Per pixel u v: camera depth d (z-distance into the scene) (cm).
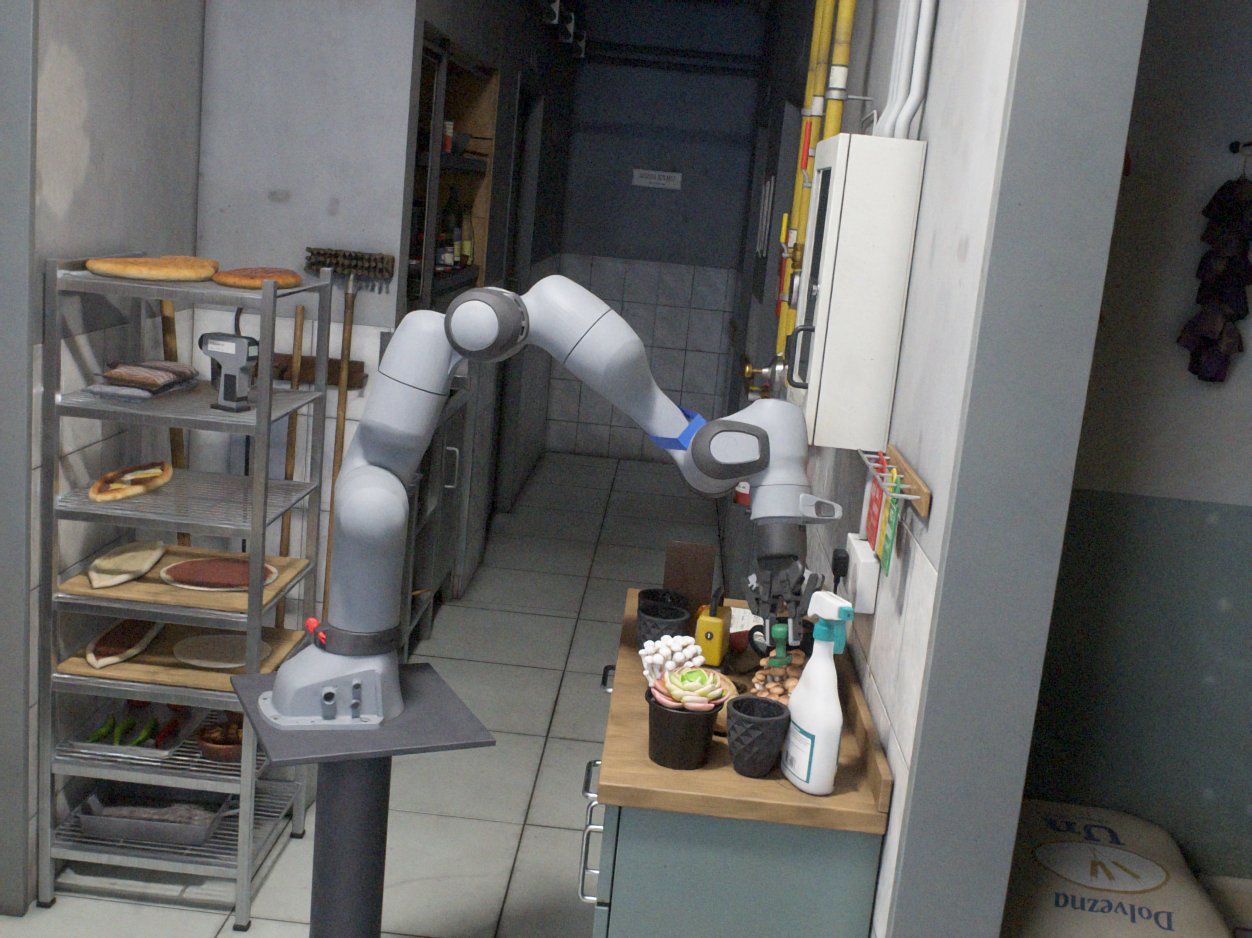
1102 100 150.6
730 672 230.3
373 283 365.4
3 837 293.7
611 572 610.8
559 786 389.4
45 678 291.8
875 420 214.6
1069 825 222.1
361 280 365.4
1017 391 157.0
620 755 192.2
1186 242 226.2
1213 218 220.5
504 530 665.2
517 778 391.8
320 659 207.6
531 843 354.3
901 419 205.7
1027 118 151.3
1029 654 162.7
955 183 182.3
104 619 329.1
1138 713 241.7
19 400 275.4
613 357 197.7
